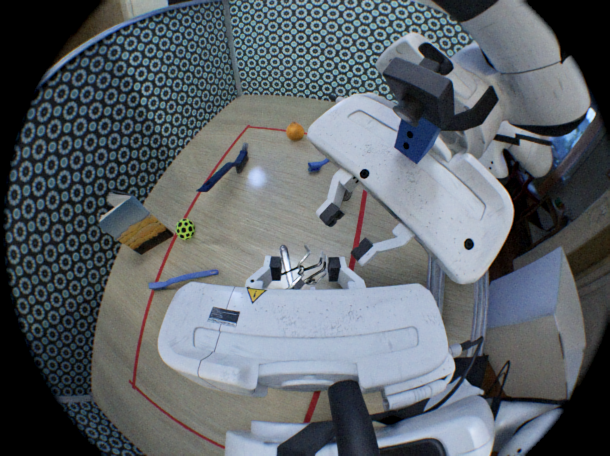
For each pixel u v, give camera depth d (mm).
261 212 555
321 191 595
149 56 291
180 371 65
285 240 517
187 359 70
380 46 542
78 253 271
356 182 168
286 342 99
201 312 106
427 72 59
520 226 1459
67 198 208
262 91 908
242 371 73
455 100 95
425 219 119
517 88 56
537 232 1113
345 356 93
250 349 93
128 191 472
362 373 81
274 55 691
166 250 485
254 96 924
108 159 342
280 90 887
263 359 86
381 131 145
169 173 634
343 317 113
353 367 82
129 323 359
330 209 162
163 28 251
